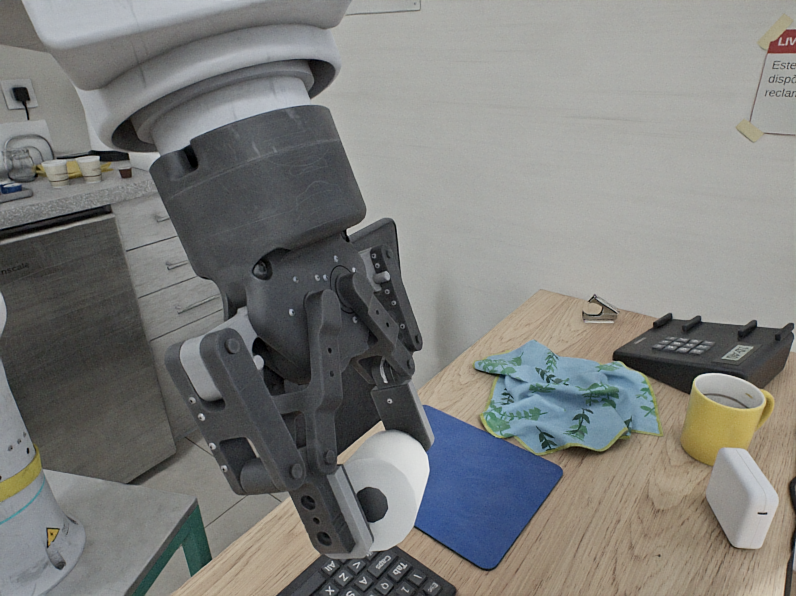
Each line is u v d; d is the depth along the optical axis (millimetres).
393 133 1290
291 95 197
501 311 1286
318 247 223
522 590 536
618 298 1098
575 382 814
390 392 268
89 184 1400
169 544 764
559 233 1125
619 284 1086
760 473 563
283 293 198
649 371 861
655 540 586
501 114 1108
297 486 178
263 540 596
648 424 760
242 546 590
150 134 206
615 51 939
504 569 557
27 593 666
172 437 1708
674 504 630
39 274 1280
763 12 802
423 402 819
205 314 1738
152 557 726
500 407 761
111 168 1582
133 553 730
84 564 716
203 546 851
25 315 1278
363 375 271
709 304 996
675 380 830
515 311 1088
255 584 548
